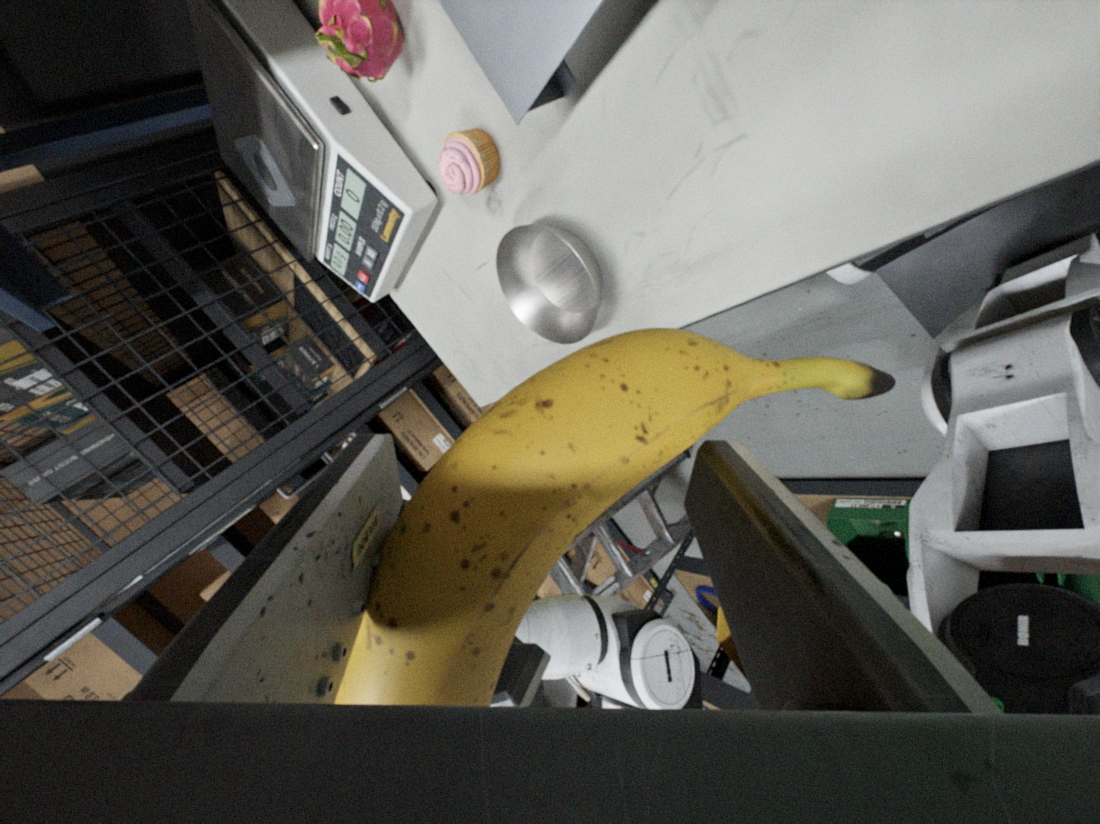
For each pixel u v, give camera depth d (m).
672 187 0.356
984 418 0.462
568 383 0.079
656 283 0.426
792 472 1.618
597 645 0.397
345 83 0.508
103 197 0.725
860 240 0.295
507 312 0.626
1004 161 0.231
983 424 0.466
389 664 0.074
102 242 0.894
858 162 0.271
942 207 0.258
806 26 0.248
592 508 0.080
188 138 0.814
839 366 0.087
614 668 0.396
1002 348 0.486
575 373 0.080
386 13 0.392
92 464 0.667
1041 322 0.479
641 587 2.911
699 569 1.529
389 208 0.536
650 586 2.928
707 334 1.482
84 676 1.597
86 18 0.555
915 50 0.228
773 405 1.487
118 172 0.738
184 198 0.940
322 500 0.068
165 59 0.663
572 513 0.077
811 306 1.199
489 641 0.077
